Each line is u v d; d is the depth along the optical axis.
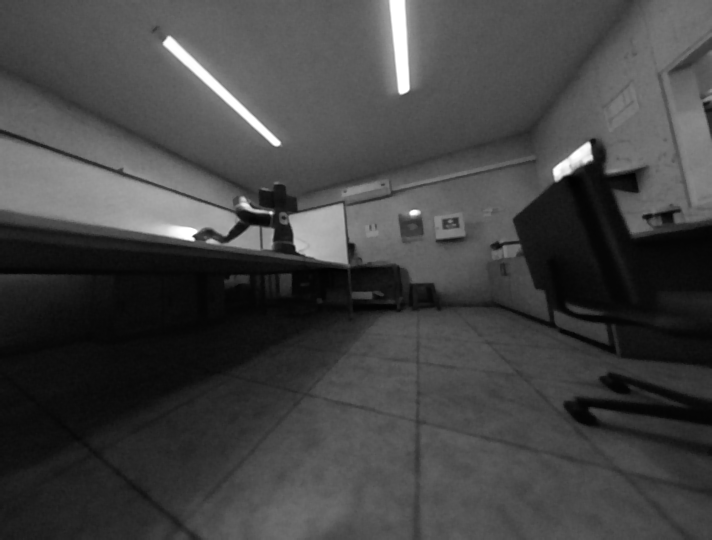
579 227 0.411
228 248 0.726
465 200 2.481
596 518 0.317
